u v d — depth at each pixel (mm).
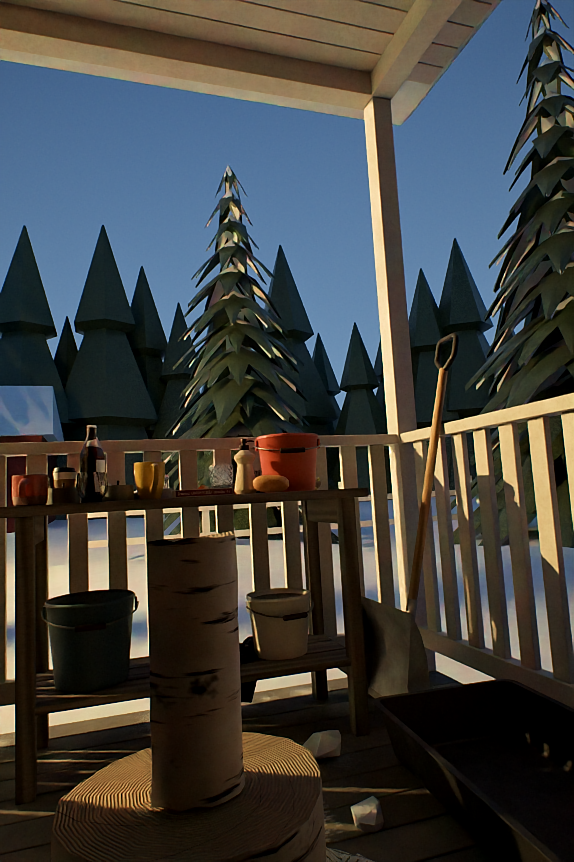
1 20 2031
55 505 1488
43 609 1608
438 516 2110
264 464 1857
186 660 639
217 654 650
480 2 2151
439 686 2063
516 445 1722
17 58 2345
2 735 1835
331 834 1209
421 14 2088
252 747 778
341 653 1773
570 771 1375
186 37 2236
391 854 1132
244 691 1946
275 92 2426
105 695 1504
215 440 2095
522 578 1692
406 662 1827
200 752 630
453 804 1204
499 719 1616
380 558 2265
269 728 1775
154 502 1565
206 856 546
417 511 2303
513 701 1618
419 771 1356
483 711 1613
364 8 2147
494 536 1812
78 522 1942
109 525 1971
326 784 1416
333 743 1549
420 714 1573
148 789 677
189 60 2234
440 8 2045
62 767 1587
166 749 631
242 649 1756
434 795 1299
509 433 1734
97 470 1678
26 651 1442
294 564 2155
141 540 7814
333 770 1485
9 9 2045
